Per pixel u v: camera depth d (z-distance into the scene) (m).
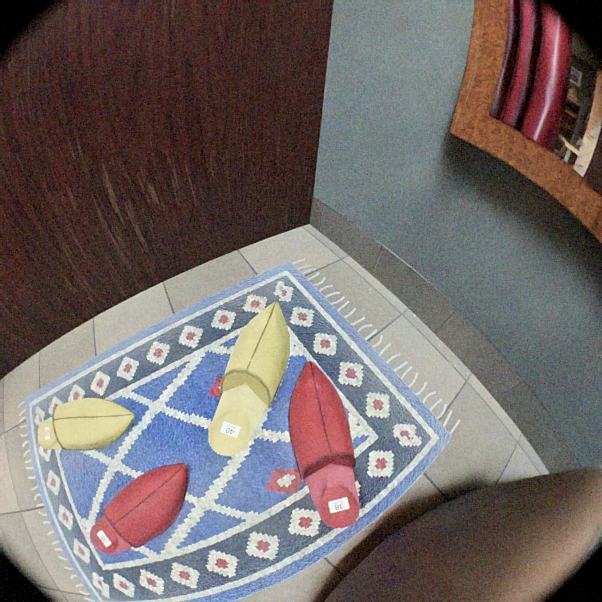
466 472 0.254
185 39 0.164
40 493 0.128
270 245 0.575
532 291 0.228
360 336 0.415
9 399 0.217
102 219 0.298
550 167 0.126
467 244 0.302
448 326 0.396
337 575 0.163
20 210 0.165
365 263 0.530
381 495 0.243
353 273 0.529
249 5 0.152
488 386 0.345
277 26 0.207
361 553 0.187
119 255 0.365
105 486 0.199
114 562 0.109
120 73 0.152
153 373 0.339
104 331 0.383
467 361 0.379
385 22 0.169
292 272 0.508
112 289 0.397
